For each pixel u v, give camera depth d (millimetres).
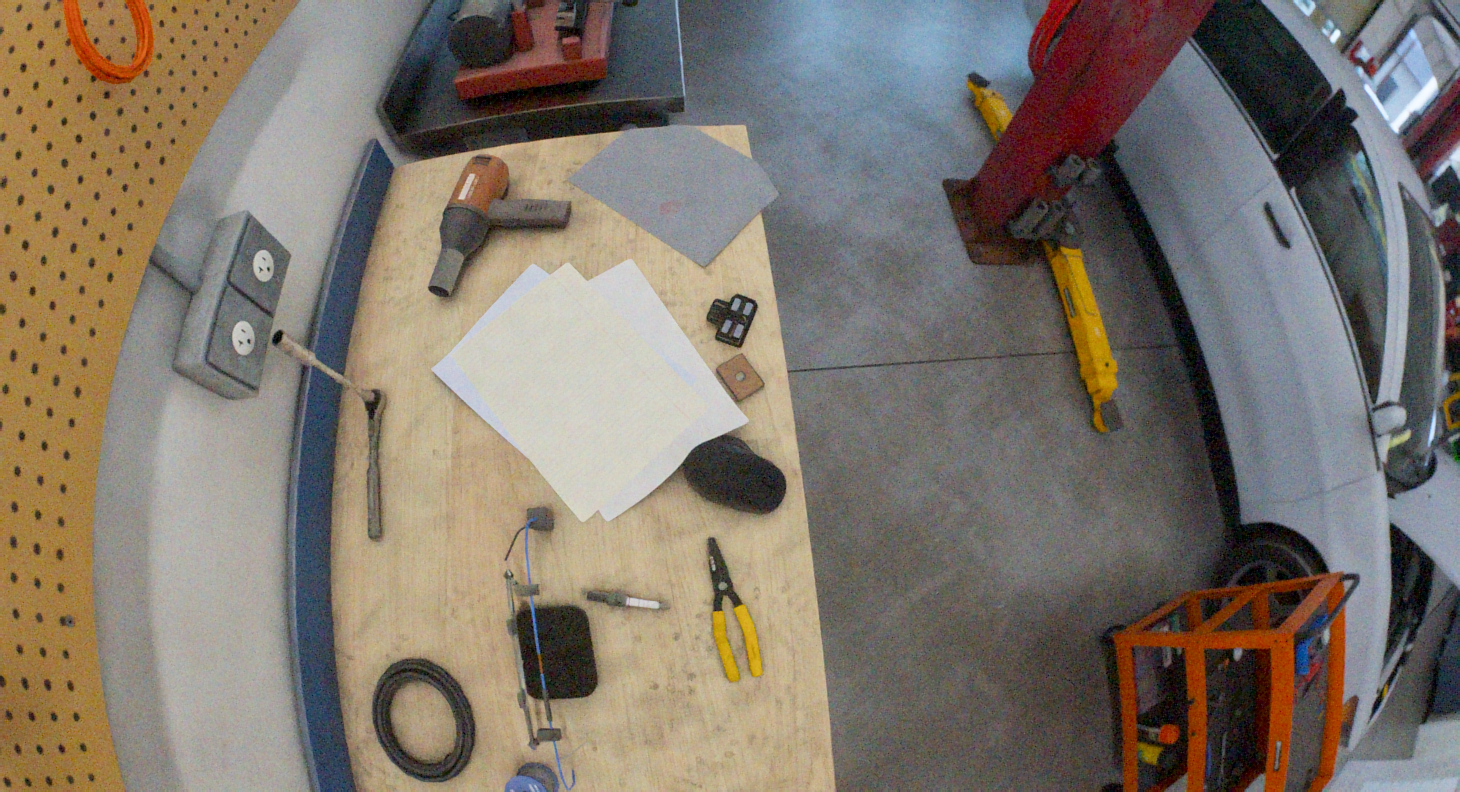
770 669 547
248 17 311
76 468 168
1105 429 1566
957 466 1570
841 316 1724
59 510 142
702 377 662
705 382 660
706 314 693
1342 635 591
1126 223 2028
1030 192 1533
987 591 1436
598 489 606
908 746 1265
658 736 513
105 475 217
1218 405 1442
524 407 635
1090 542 1498
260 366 412
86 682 119
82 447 177
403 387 634
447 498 590
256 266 399
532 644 526
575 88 814
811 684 543
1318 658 625
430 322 669
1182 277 1567
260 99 408
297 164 515
